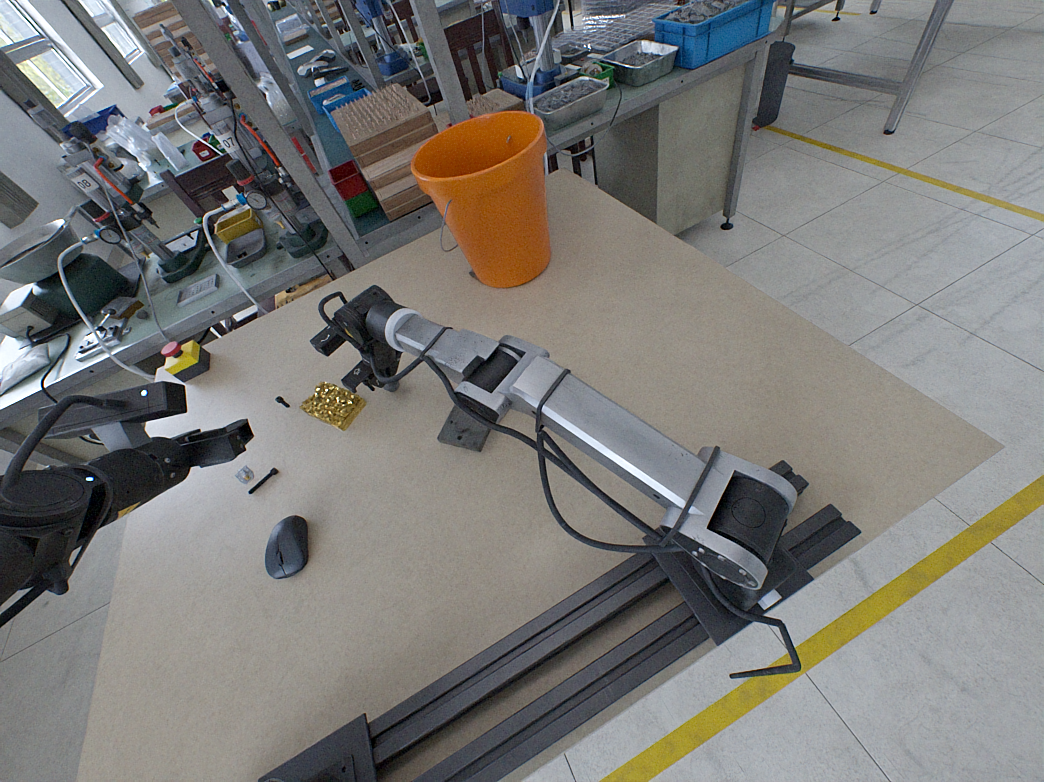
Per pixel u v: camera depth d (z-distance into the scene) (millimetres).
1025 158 1792
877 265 1626
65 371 1108
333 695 511
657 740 948
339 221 1113
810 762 871
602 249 923
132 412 377
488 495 626
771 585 368
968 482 1111
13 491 290
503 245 810
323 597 590
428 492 654
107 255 3410
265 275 1169
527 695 466
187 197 1492
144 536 733
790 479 503
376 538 626
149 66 6563
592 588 480
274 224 1372
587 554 543
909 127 2115
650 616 485
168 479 404
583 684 428
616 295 824
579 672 435
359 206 1232
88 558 1659
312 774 430
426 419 745
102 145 1121
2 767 1244
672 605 486
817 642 986
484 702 471
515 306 875
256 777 478
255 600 611
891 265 1610
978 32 2539
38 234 1248
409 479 676
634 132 1621
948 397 1258
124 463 367
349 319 548
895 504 495
